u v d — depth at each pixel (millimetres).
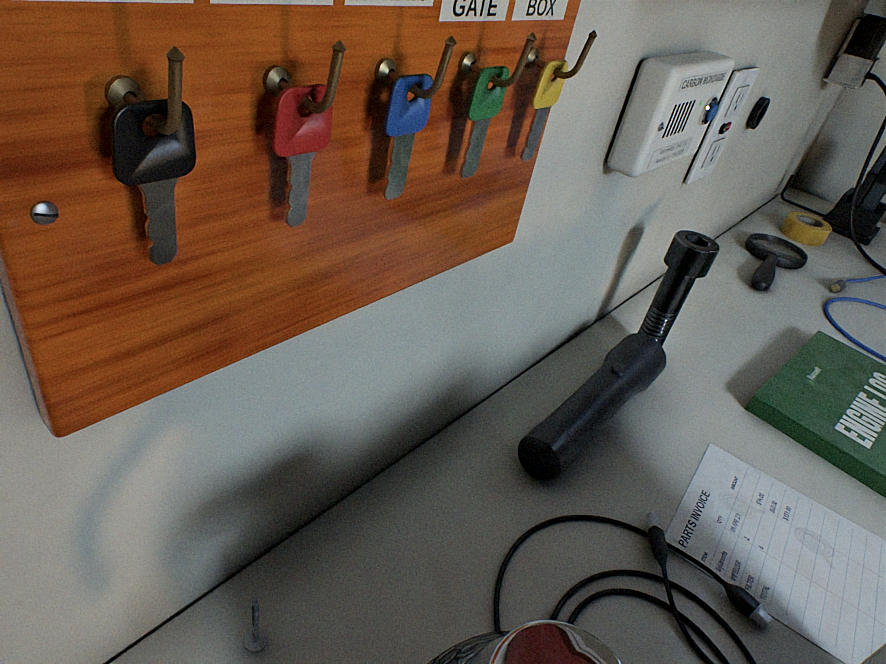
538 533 424
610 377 517
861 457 524
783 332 710
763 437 551
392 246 292
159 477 274
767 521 469
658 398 569
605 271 599
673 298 558
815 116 1001
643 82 417
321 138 203
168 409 257
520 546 412
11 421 206
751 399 572
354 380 355
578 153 422
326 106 184
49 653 280
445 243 326
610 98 415
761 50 608
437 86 215
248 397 292
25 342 183
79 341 194
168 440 266
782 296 785
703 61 440
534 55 292
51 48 148
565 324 591
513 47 283
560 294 538
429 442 474
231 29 179
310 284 262
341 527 400
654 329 582
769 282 776
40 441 218
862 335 738
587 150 430
